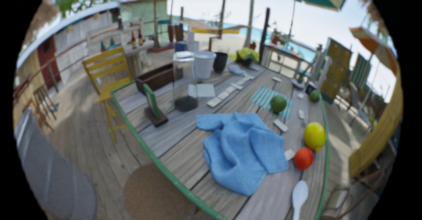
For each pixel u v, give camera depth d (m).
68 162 0.431
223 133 0.276
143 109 0.378
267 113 0.398
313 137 0.249
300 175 0.216
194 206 0.374
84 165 0.707
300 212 0.140
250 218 0.156
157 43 3.367
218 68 0.591
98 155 0.853
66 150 0.721
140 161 0.921
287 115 0.392
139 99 0.418
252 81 0.591
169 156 0.261
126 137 1.096
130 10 3.128
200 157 0.266
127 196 0.349
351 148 0.913
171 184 0.436
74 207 0.215
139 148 1.023
